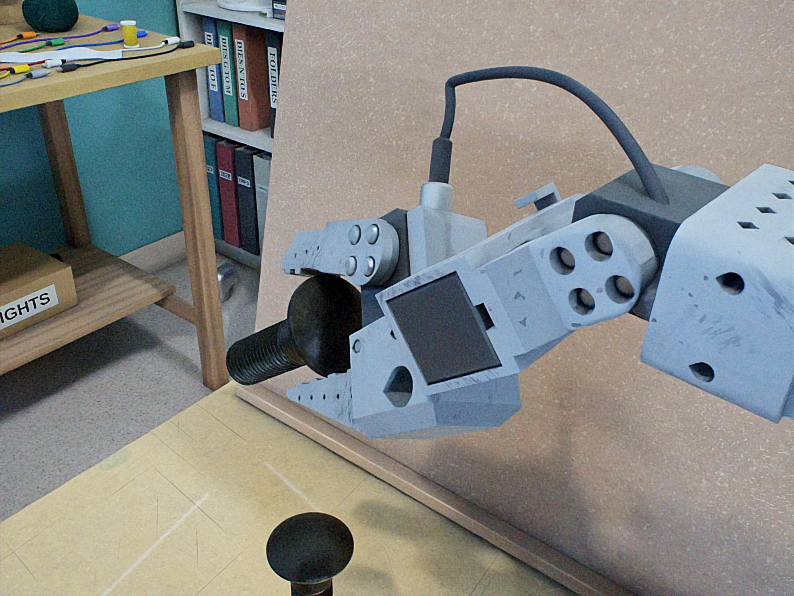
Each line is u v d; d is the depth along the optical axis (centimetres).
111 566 41.1
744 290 13.8
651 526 38.0
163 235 231.3
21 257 170.9
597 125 35.5
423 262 22.3
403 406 22.0
